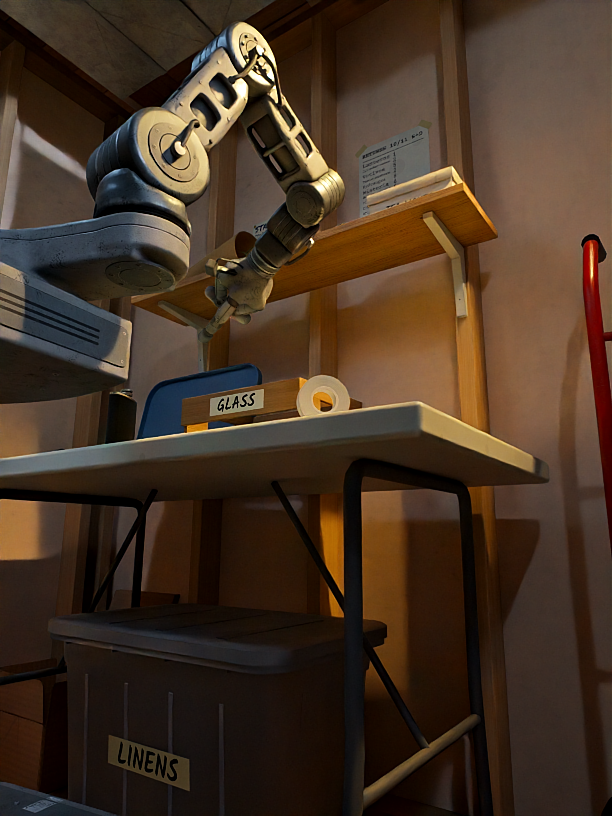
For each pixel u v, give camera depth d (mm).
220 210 1883
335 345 1583
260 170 1911
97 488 1297
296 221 966
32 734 1382
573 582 1152
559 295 1275
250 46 805
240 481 1117
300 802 920
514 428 1276
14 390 765
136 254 629
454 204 1161
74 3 1545
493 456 827
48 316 619
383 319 1526
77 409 1979
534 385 1269
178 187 662
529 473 989
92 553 1927
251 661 860
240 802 876
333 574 1437
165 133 657
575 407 1212
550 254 1304
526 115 1402
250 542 1638
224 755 904
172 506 1846
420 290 1478
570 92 1350
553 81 1379
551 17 1414
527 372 1283
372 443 673
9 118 1821
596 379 938
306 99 1850
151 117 648
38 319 607
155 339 2057
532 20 1442
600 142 1288
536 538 1207
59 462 1001
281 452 747
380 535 1412
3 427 1773
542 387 1259
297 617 1247
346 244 1321
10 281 582
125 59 1725
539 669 1157
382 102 1668
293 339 1690
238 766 886
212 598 1643
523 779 1136
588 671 1108
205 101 746
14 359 633
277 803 876
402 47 1665
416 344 1455
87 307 670
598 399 931
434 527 1338
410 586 1344
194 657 926
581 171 1300
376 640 1083
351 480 755
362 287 1584
